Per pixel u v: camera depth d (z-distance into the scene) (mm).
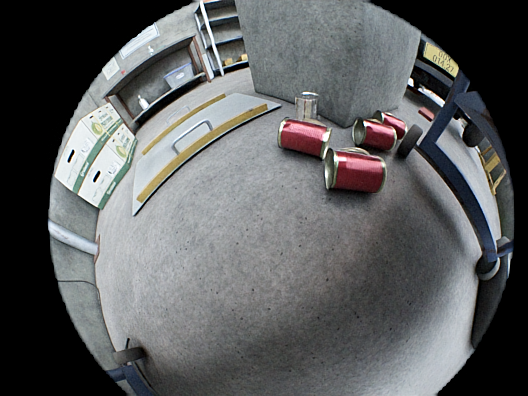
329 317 206
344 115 343
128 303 219
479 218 116
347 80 233
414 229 245
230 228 288
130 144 556
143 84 623
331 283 231
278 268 250
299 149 313
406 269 216
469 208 152
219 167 361
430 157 237
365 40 94
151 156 452
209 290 241
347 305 211
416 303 180
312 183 311
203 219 303
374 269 229
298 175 323
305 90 372
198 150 390
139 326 191
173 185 362
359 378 132
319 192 301
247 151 373
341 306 212
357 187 249
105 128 239
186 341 192
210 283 247
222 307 227
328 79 272
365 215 272
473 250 165
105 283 241
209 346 191
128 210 363
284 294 231
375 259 236
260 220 289
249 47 303
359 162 223
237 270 254
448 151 355
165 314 217
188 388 121
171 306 226
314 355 177
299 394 133
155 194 363
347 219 273
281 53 272
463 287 139
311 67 268
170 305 227
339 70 220
